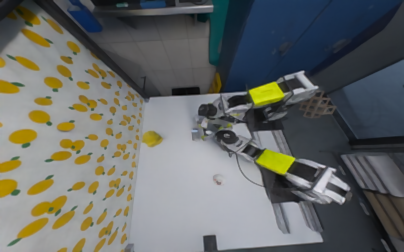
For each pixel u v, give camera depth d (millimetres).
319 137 1400
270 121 606
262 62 654
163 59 958
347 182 1199
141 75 952
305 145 1361
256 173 583
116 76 513
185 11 507
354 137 1397
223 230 493
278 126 639
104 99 434
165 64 1013
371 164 941
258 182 567
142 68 1038
